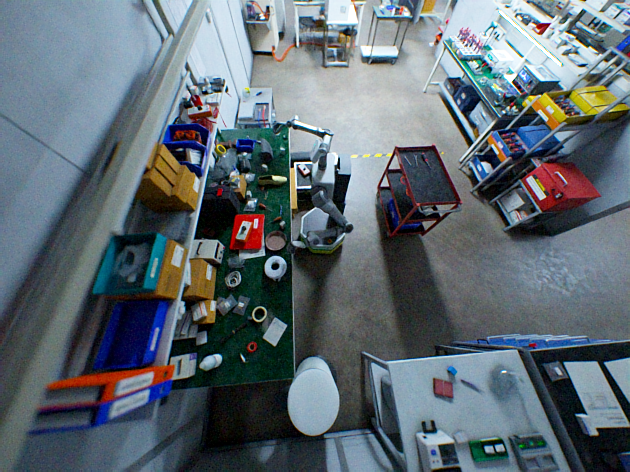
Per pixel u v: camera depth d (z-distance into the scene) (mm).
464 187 2993
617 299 2317
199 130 1418
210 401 1826
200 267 1328
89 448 853
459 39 3208
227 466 1439
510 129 2508
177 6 1693
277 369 1287
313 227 2353
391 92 4021
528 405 1155
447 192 1919
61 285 414
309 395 1312
